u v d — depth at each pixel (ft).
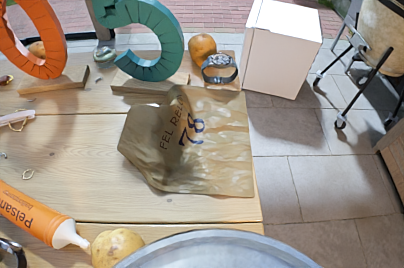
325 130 4.687
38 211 0.981
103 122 1.491
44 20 1.274
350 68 6.041
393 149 3.788
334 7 8.352
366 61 3.605
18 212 0.961
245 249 0.358
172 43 1.355
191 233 0.345
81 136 1.420
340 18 8.019
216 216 1.148
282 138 4.537
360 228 3.486
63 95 1.638
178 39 1.327
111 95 1.641
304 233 3.456
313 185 3.946
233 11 7.760
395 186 3.898
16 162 1.292
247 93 5.281
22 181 1.220
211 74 1.802
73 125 1.471
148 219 1.130
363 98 5.326
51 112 1.537
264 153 4.319
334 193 3.857
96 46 6.343
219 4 8.076
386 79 5.850
